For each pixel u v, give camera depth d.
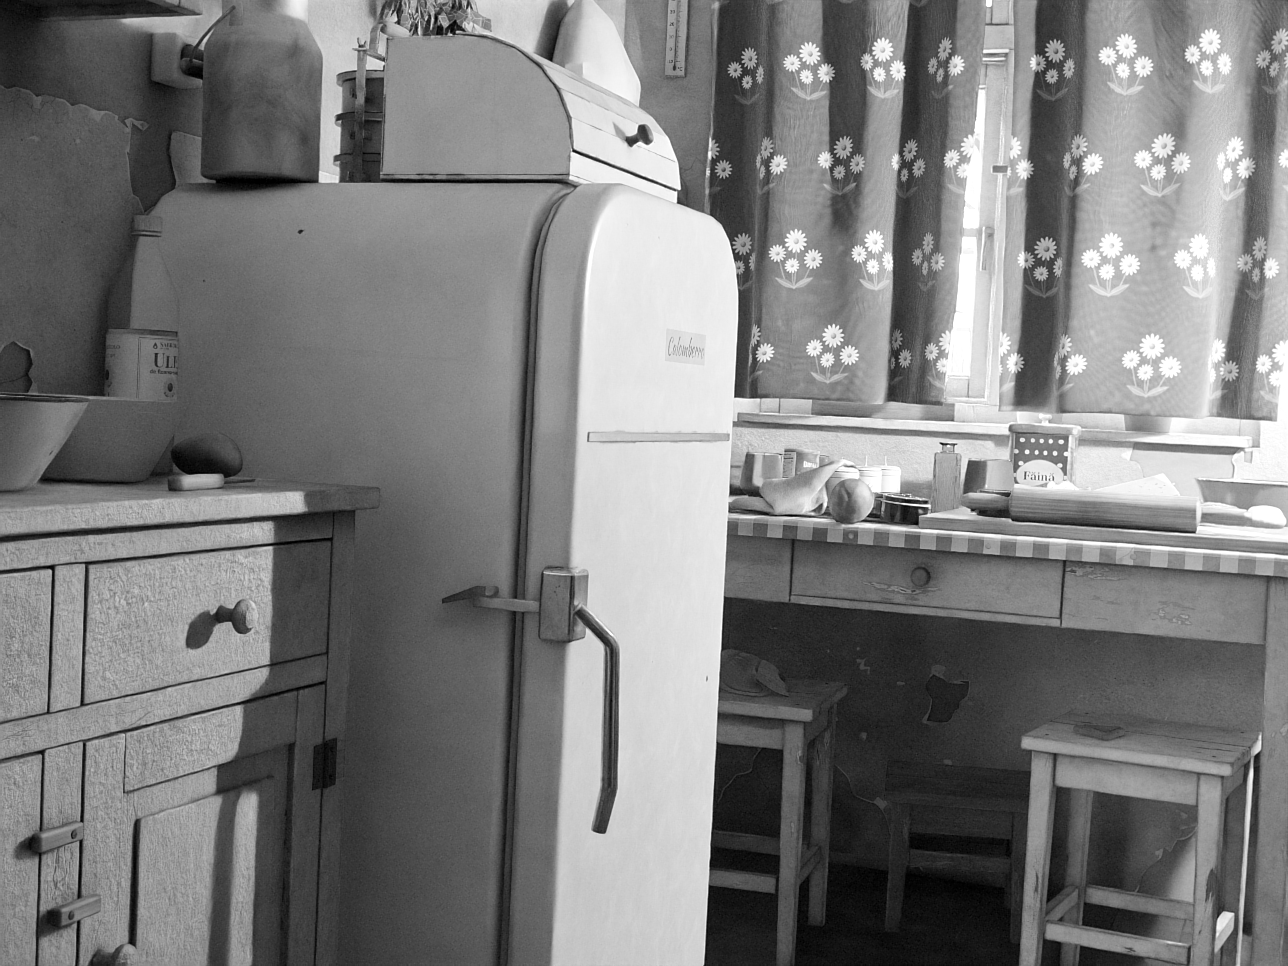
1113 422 3.594
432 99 2.090
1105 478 3.406
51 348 2.115
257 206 2.108
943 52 3.442
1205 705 3.350
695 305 2.261
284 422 2.058
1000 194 3.664
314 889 1.893
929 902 3.365
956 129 3.421
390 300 2.004
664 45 3.711
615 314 2.008
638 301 2.073
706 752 2.419
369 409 2.017
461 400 1.975
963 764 3.521
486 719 1.974
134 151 2.243
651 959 2.262
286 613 1.807
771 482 2.942
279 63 2.117
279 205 2.099
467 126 2.074
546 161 2.039
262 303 2.065
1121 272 3.318
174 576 1.624
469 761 1.983
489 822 1.976
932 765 3.380
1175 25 3.279
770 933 3.115
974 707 3.510
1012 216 3.414
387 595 2.015
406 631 2.008
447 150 2.084
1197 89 3.252
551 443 1.937
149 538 1.586
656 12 3.716
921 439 3.534
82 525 1.467
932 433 3.525
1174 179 3.276
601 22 3.357
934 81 3.472
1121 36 3.312
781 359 3.546
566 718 1.952
